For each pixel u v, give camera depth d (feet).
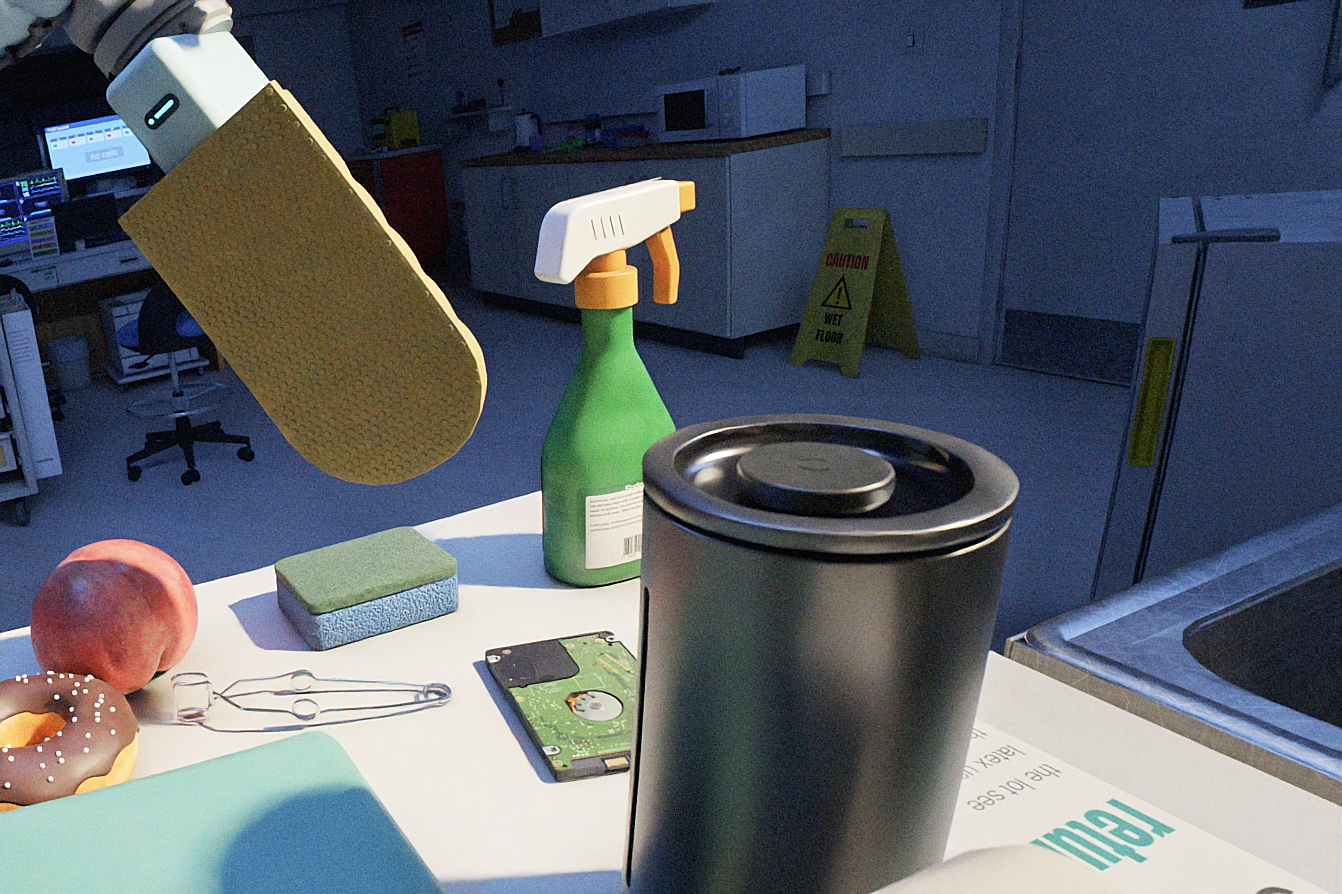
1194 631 1.187
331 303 1.176
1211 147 6.672
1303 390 3.085
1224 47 6.415
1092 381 8.079
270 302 1.221
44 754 1.249
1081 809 0.850
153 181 32.602
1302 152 6.085
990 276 8.838
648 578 0.729
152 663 1.514
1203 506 3.446
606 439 1.494
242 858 0.939
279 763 1.082
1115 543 3.753
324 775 1.042
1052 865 0.450
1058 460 6.782
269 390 1.285
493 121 17.063
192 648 1.698
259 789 1.043
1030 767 0.922
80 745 1.263
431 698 1.387
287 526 9.107
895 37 9.235
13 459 10.314
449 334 1.110
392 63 21.236
